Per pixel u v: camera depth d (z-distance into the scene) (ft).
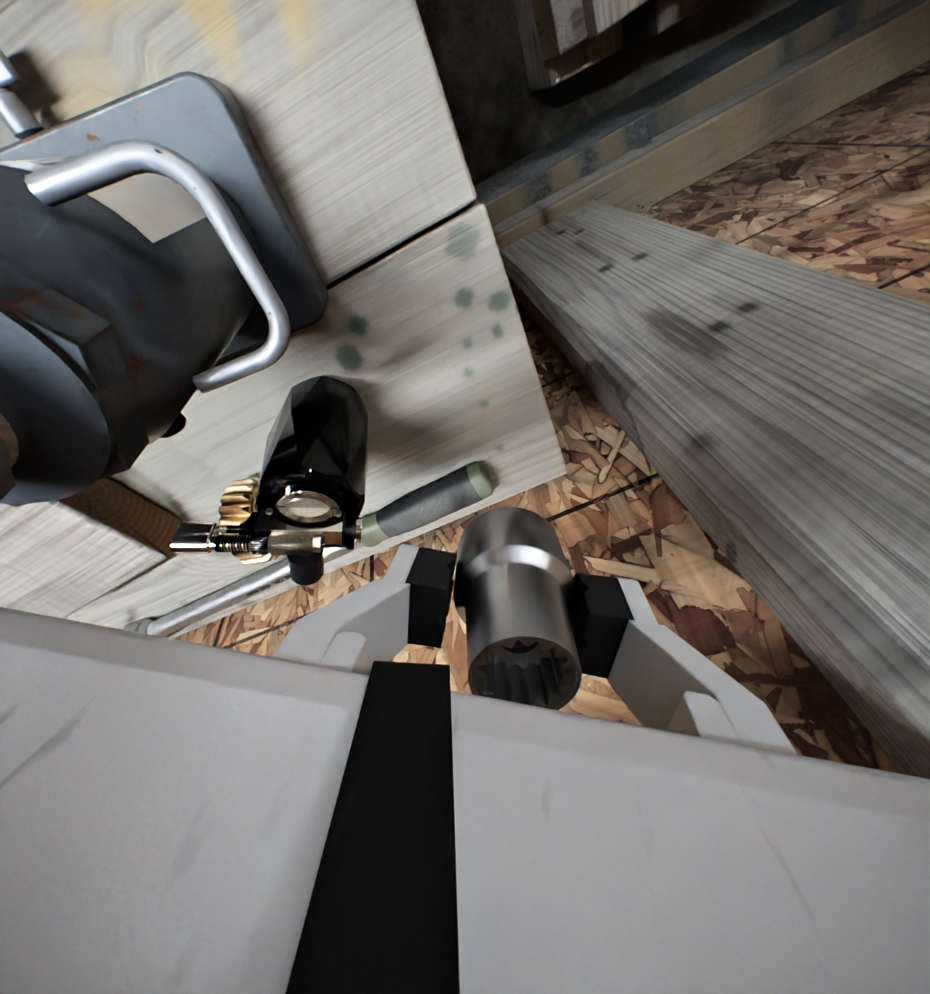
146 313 0.329
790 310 1.047
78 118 0.498
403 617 0.284
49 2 0.478
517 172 2.671
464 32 2.457
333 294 0.743
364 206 0.660
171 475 0.956
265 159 0.602
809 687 0.701
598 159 2.389
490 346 0.860
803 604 0.663
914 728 0.527
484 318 0.817
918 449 0.697
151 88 0.490
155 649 0.176
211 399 0.844
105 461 0.318
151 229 0.374
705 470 0.867
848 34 2.110
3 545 0.858
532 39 2.350
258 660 0.177
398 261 0.723
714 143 2.209
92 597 1.015
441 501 1.046
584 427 1.365
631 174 2.247
